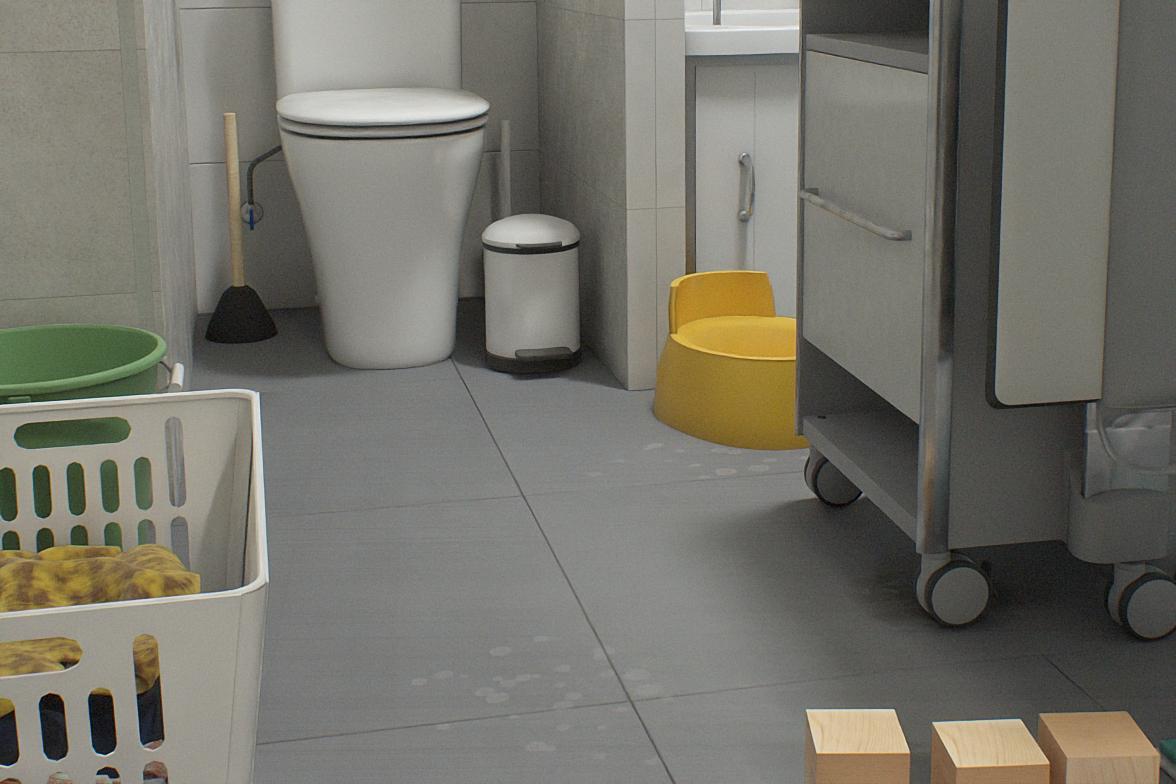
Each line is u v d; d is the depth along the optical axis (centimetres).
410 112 257.4
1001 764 126.8
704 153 261.5
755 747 145.3
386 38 301.3
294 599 179.6
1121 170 151.6
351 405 255.1
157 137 207.5
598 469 222.6
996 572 184.7
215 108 313.9
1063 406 167.2
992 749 129.2
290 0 296.2
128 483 168.1
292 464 226.4
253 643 118.0
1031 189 151.2
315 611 176.3
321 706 154.2
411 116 256.6
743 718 150.8
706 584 182.3
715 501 209.2
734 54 259.3
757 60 260.3
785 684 157.5
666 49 252.3
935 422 164.1
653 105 253.5
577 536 197.5
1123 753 128.3
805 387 206.1
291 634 170.4
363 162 259.7
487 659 163.9
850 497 206.0
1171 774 138.7
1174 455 170.7
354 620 173.8
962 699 153.9
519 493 213.2
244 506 169.8
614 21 256.5
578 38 284.6
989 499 167.5
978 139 160.1
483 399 257.5
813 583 182.2
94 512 167.5
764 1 334.1
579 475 220.2
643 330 259.8
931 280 161.5
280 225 320.7
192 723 118.2
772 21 327.2
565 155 301.8
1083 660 161.8
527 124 327.9
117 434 176.6
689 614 174.3
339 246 269.7
